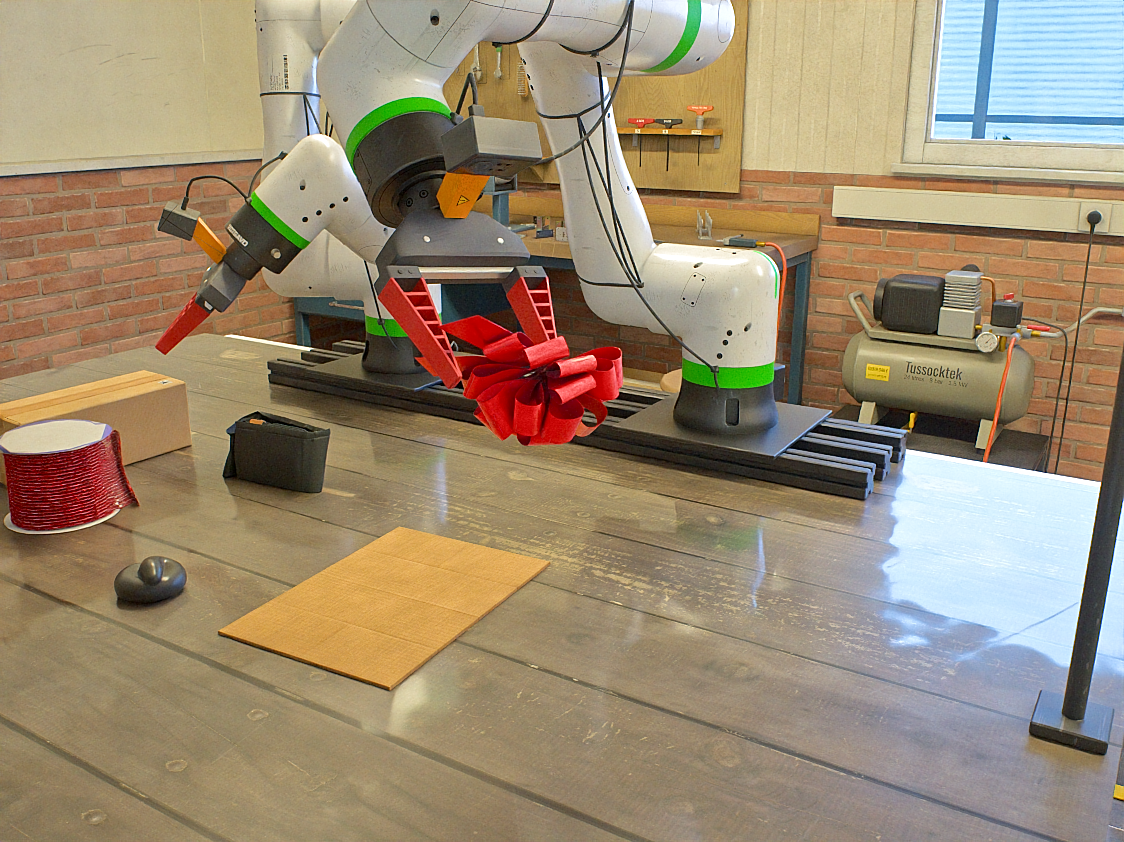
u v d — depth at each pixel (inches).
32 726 33.48
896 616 41.02
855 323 138.26
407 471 57.12
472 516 50.94
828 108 133.13
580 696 35.49
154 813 29.41
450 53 35.25
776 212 139.41
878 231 133.60
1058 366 125.79
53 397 56.54
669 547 47.44
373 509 51.78
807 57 132.91
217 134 151.89
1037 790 30.45
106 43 134.35
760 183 140.63
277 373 74.86
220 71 150.51
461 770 31.50
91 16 131.91
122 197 133.62
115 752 32.19
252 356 82.82
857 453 56.08
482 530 49.28
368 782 30.91
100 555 46.33
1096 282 121.21
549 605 41.95
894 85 128.01
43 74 127.73
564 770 31.52
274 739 32.97
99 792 30.28
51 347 128.48
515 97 156.34
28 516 48.65
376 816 29.42
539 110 54.22
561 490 54.38
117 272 134.79
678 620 40.74
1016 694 35.50
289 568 45.17
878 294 123.92
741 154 140.96
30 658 37.63
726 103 138.88
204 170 144.02
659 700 35.26
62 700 34.98
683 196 147.20
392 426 65.02
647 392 67.22
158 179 137.85
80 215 128.95
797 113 135.53
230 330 152.60
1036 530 49.28
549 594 42.89
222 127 152.45
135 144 140.50
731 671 37.06
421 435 63.28
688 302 57.25
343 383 71.12
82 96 132.70
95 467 49.77
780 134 137.32
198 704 34.86
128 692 35.52
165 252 140.66
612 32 41.14
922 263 131.56
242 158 148.29
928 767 31.59
